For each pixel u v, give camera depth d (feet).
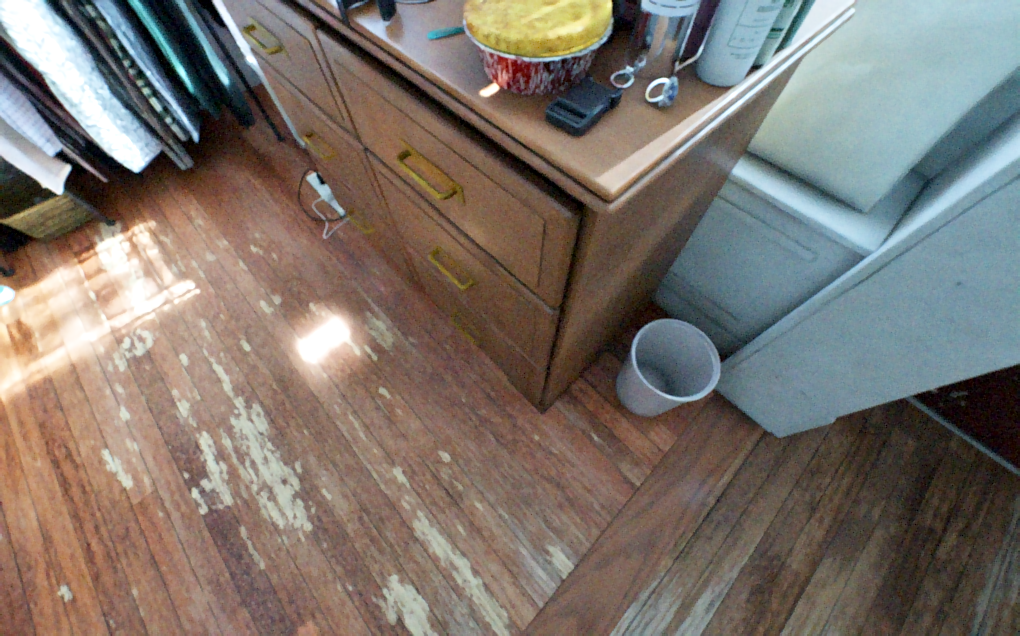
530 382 2.602
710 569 2.716
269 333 3.632
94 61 3.441
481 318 2.496
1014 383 2.669
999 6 1.554
